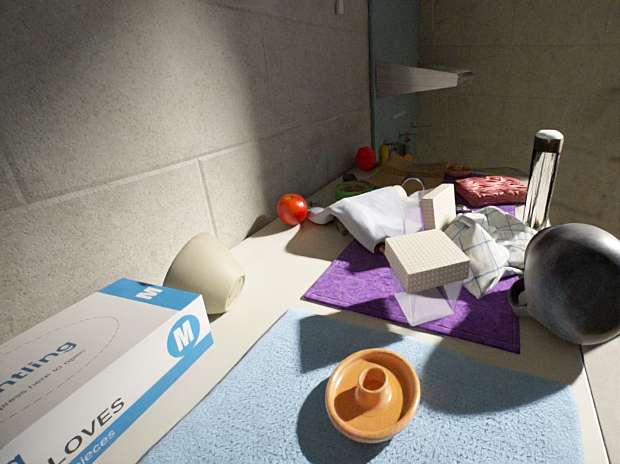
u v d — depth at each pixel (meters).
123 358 0.298
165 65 0.461
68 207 0.377
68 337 0.316
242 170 0.618
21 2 0.328
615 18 1.395
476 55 1.610
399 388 0.333
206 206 0.550
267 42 0.644
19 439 0.236
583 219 1.713
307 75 0.785
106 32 0.394
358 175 1.004
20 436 0.237
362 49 1.058
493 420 0.315
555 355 0.392
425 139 1.839
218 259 0.423
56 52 0.355
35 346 0.307
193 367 0.370
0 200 0.328
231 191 0.598
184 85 0.490
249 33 0.598
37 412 0.251
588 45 1.455
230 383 0.345
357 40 1.017
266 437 0.298
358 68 1.046
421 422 0.312
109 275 0.423
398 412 0.309
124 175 0.427
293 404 0.327
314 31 0.792
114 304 0.358
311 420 0.312
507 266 0.533
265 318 0.441
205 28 0.513
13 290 0.344
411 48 1.513
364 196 0.669
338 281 0.512
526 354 0.393
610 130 1.538
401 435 0.301
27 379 0.276
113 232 0.421
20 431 0.239
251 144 0.633
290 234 0.657
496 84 1.626
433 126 1.800
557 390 0.343
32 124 0.344
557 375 0.367
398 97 1.412
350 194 0.790
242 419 0.312
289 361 0.374
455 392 0.341
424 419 0.315
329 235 0.656
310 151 0.834
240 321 0.435
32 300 0.358
